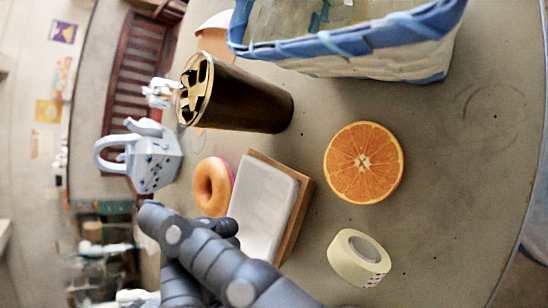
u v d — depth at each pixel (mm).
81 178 1613
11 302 2011
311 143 243
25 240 2546
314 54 112
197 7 536
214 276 86
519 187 104
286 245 212
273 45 122
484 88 125
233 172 342
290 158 263
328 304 208
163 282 94
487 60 122
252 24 185
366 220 192
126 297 224
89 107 1573
